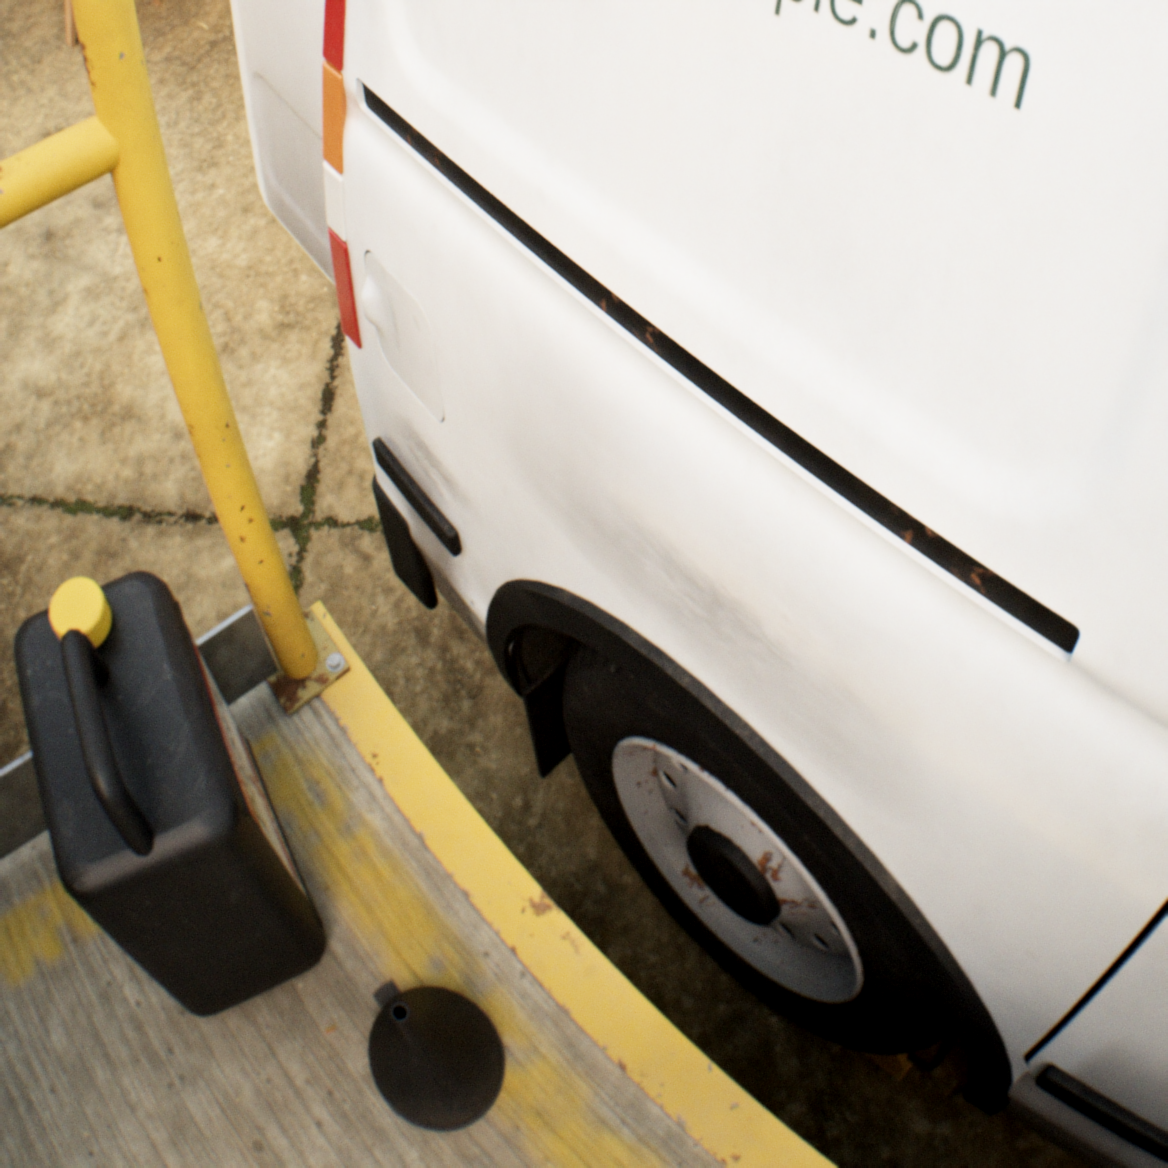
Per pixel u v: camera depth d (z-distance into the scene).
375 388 1.173
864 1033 0.930
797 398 0.645
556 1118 0.575
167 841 0.500
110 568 1.568
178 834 0.507
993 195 0.543
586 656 1.073
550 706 1.278
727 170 0.669
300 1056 0.571
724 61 0.659
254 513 0.787
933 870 0.667
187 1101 0.500
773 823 0.873
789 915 0.989
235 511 0.769
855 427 0.617
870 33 0.582
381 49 0.937
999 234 0.543
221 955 0.551
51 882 0.620
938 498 0.582
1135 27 0.481
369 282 1.067
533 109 0.799
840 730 0.691
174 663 0.617
